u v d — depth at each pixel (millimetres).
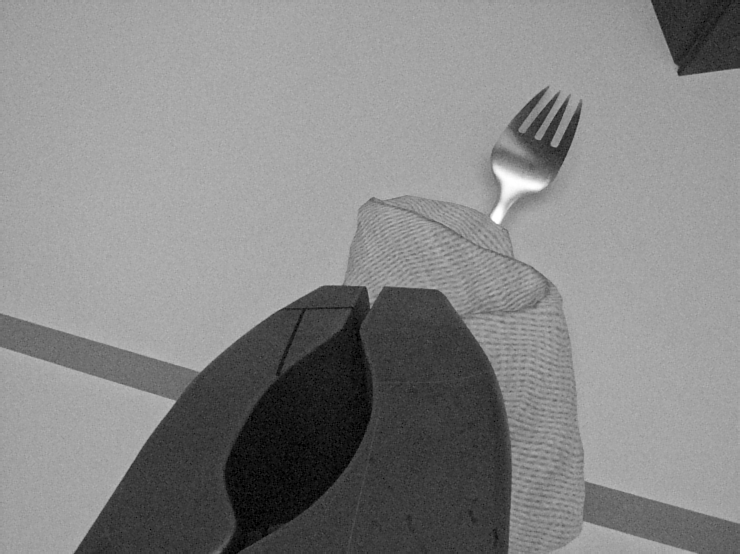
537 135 246
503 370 177
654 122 243
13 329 236
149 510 86
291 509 123
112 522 85
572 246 228
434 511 81
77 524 209
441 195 240
